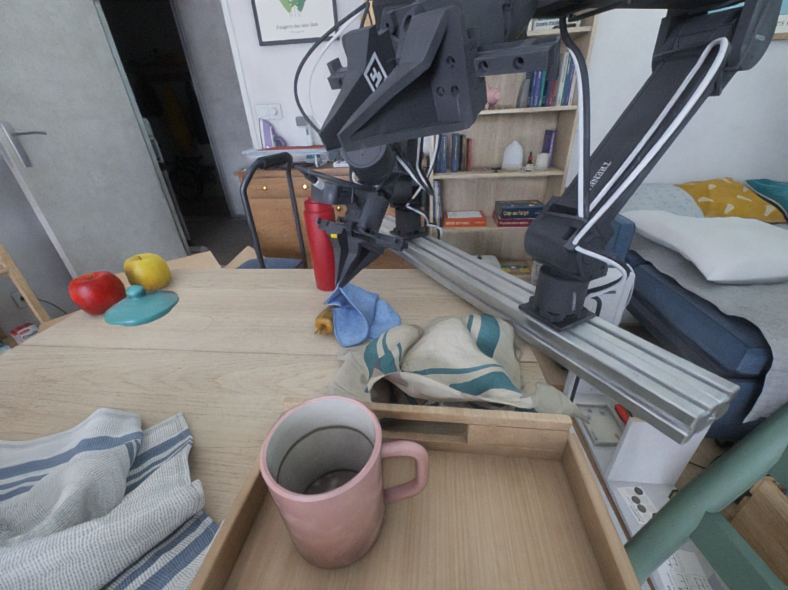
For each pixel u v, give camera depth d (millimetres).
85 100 1871
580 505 261
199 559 243
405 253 747
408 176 700
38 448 343
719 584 613
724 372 992
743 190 1817
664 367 352
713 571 798
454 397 308
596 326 432
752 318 955
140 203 2232
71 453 325
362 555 239
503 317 498
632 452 935
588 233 363
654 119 351
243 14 1866
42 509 271
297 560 243
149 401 401
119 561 225
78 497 245
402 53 181
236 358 467
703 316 1064
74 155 1816
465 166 2098
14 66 1551
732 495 296
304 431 261
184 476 289
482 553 241
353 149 181
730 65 345
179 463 296
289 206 1938
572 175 2079
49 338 537
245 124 3575
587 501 249
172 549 250
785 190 1787
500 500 274
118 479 278
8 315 1682
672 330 1187
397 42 208
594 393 1304
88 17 1882
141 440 334
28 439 360
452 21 166
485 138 2009
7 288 1677
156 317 381
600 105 1887
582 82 313
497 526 257
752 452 280
